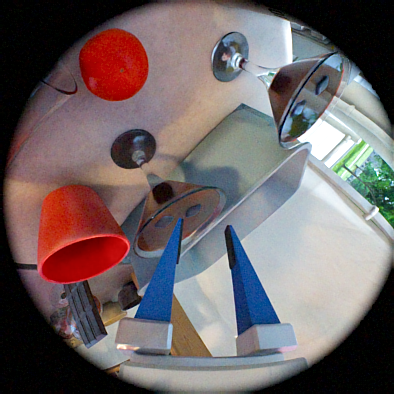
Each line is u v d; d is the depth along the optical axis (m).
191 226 0.205
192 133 0.280
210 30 0.175
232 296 0.703
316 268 0.636
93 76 0.114
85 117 0.170
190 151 0.309
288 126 0.164
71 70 0.132
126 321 0.063
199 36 0.174
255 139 0.255
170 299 0.078
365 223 0.587
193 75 0.208
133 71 0.125
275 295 0.672
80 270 0.221
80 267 0.224
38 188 0.189
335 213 0.637
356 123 1.492
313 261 0.645
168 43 0.164
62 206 0.182
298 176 0.372
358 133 1.528
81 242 0.244
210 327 0.714
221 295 0.720
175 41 0.166
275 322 0.077
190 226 0.203
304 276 0.643
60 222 0.166
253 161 0.246
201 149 0.297
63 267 0.205
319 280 0.621
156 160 0.277
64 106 0.150
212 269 0.786
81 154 0.197
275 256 0.697
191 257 0.529
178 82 0.204
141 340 0.059
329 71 0.133
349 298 0.563
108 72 0.115
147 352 0.058
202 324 0.731
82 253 0.236
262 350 0.064
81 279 0.216
